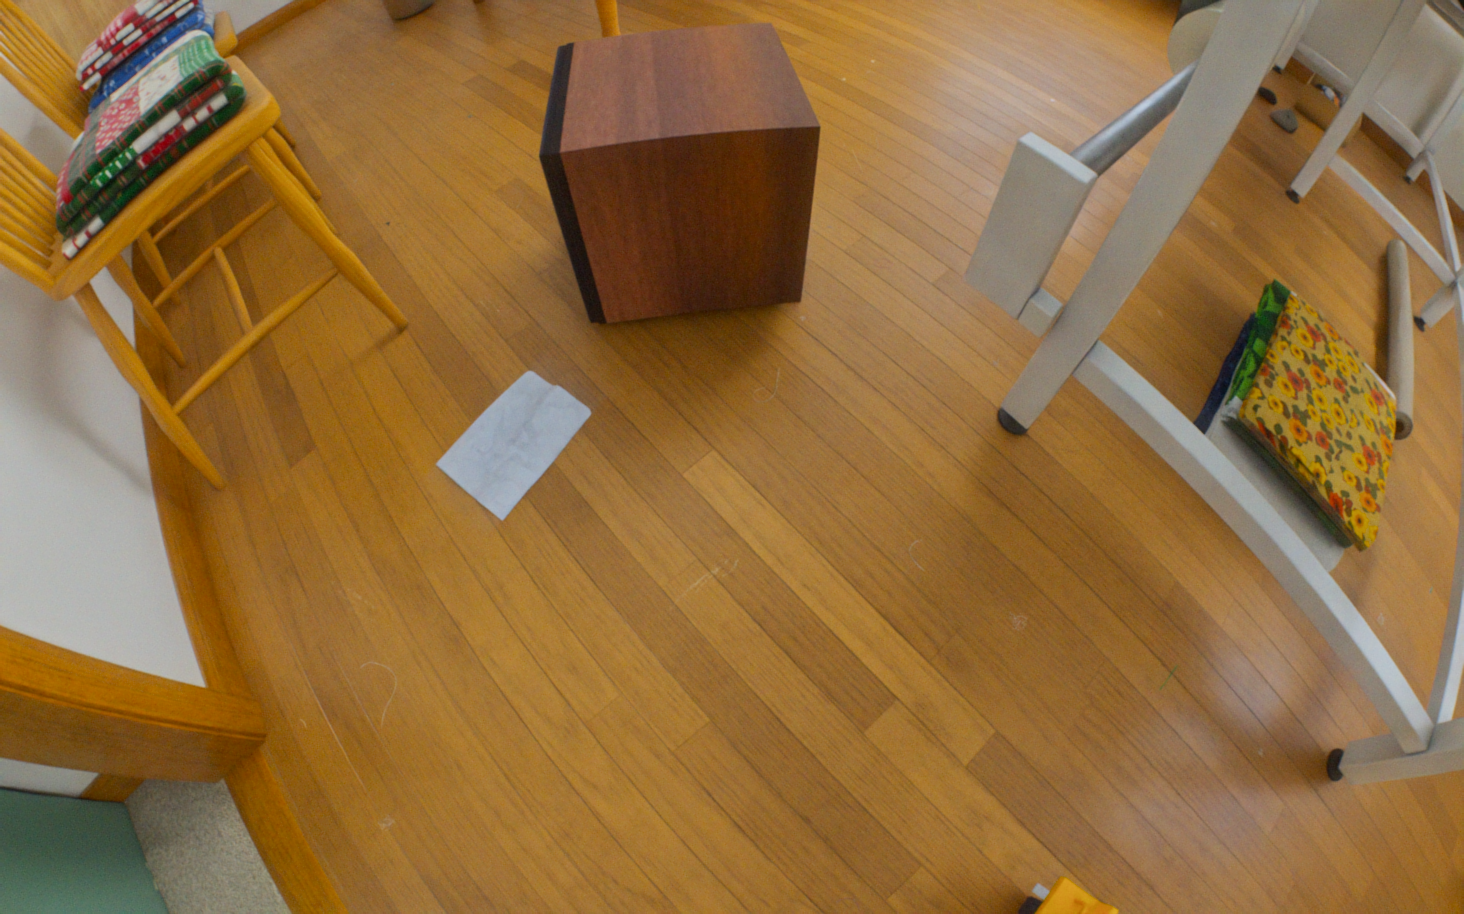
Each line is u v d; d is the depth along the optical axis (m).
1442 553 0.621
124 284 0.695
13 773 0.363
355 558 0.731
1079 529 0.709
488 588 0.709
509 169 1.081
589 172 0.610
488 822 0.584
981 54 1.282
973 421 0.786
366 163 1.152
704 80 0.637
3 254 0.334
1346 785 0.492
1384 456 0.560
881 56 1.255
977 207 0.984
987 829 0.558
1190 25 0.733
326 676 0.659
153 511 0.674
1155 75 1.315
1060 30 1.408
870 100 1.151
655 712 0.640
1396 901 0.371
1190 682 0.604
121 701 0.401
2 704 0.258
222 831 0.555
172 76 0.451
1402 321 0.798
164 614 0.572
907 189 1.006
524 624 0.688
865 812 0.579
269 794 0.581
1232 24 0.251
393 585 0.713
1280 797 0.511
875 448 0.774
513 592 0.706
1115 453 0.755
